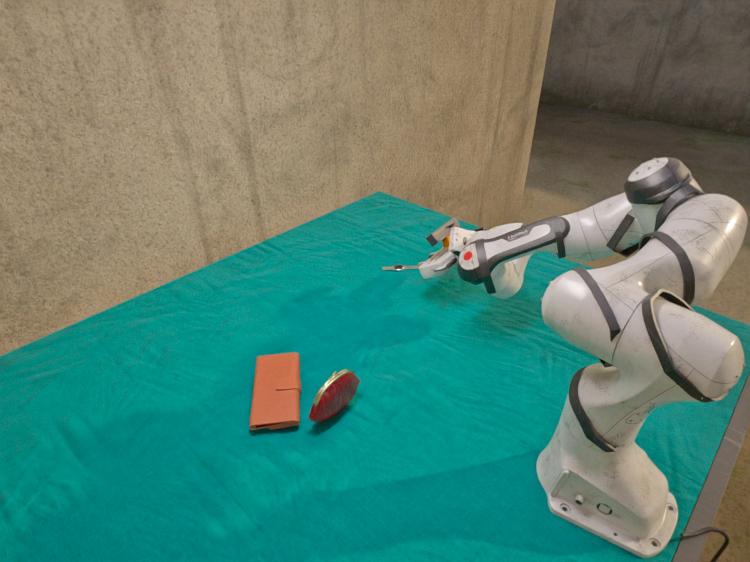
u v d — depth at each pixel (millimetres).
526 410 968
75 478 854
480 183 2621
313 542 752
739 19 4712
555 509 780
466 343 1143
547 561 721
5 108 1032
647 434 913
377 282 1370
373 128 1868
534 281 1360
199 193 1442
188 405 995
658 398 620
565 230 970
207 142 1398
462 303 1278
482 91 2304
